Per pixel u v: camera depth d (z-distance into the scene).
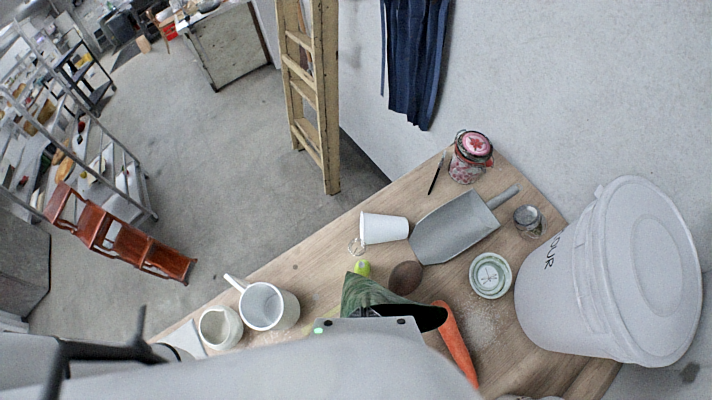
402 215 0.557
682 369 0.141
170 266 1.339
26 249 1.115
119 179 1.561
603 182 0.408
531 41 0.392
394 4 0.579
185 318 0.462
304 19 1.163
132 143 2.030
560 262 0.317
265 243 1.469
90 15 3.292
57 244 1.511
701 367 0.107
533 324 0.377
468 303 0.460
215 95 2.209
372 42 0.858
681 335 0.147
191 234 1.516
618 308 0.190
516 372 0.382
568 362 0.371
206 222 1.553
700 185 0.197
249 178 1.696
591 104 0.354
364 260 0.414
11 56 1.309
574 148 0.442
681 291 0.175
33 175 0.774
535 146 0.540
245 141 1.865
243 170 1.733
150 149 1.947
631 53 0.231
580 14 0.271
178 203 1.638
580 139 0.417
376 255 0.519
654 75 0.212
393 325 0.154
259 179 1.687
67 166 0.877
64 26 2.701
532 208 0.495
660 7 0.142
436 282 0.485
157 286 1.345
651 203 0.244
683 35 0.132
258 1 1.656
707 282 0.188
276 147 1.811
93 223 0.735
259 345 0.440
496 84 0.541
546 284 0.342
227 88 2.242
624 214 0.242
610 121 0.334
